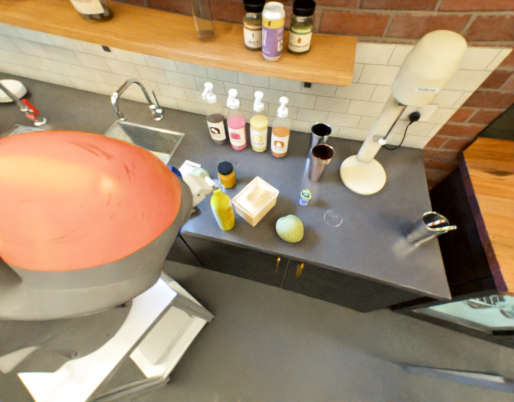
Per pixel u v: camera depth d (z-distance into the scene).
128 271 0.213
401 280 0.857
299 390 1.401
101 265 0.195
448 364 1.486
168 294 0.876
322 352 1.490
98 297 0.205
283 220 0.885
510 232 0.942
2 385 1.445
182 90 1.242
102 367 0.775
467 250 1.056
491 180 1.070
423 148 1.211
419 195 1.050
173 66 1.143
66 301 0.198
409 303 1.392
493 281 0.927
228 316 1.583
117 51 1.161
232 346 1.500
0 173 0.166
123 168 0.186
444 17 0.805
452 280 1.107
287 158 1.167
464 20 0.804
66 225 0.173
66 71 1.348
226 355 1.478
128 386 1.028
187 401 1.380
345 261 0.887
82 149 0.177
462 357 1.507
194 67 1.117
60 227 0.173
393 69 0.933
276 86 1.089
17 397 1.417
